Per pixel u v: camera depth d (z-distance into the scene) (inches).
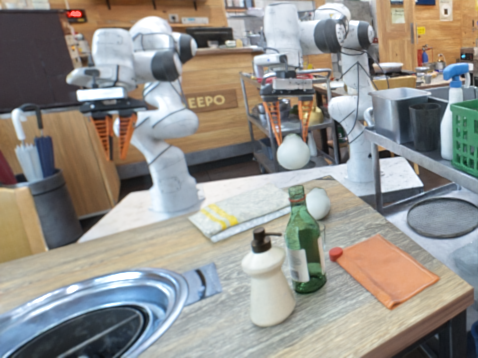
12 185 72.62
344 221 37.85
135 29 48.14
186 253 32.88
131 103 38.55
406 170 69.12
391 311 25.86
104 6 153.57
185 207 55.76
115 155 109.03
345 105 60.75
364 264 30.80
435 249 45.29
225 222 35.22
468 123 34.00
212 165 126.63
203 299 27.25
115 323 28.40
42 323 27.07
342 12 50.37
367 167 64.03
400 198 61.85
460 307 27.56
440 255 44.10
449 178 35.09
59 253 33.17
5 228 35.21
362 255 32.04
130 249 33.60
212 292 27.88
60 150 84.81
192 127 53.98
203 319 25.41
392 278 29.08
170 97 54.31
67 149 85.51
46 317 27.26
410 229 49.80
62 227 78.93
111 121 38.43
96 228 50.63
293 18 37.89
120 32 40.05
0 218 35.08
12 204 35.48
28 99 80.11
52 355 26.28
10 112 79.95
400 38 219.98
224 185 63.78
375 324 24.76
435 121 41.31
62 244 79.19
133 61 40.92
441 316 26.39
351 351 22.74
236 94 125.88
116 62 38.73
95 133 90.52
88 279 29.43
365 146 63.05
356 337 23.75
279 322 24.77
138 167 113.00
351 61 58.95
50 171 79.83
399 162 73.19
